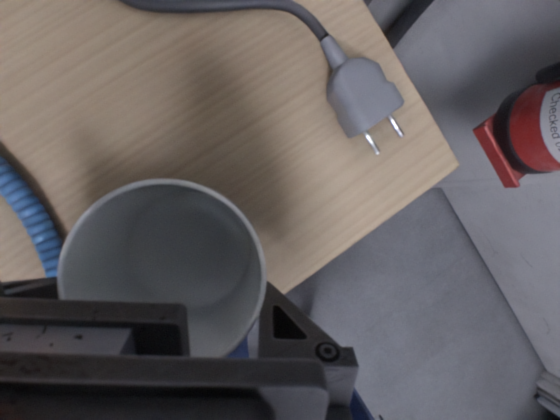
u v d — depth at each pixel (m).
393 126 0.195
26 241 0.181
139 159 0.188
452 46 0.680
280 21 0.196
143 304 0.083
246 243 0.186
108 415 0.060
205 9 0.185
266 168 0.199
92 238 0.127
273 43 0.196
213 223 0.190
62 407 0.060
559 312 1.015
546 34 0.508
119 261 0.161
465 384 1.254
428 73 0.789
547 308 1.058
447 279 1.219
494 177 0.807
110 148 0.185
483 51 0.625
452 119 0.813
